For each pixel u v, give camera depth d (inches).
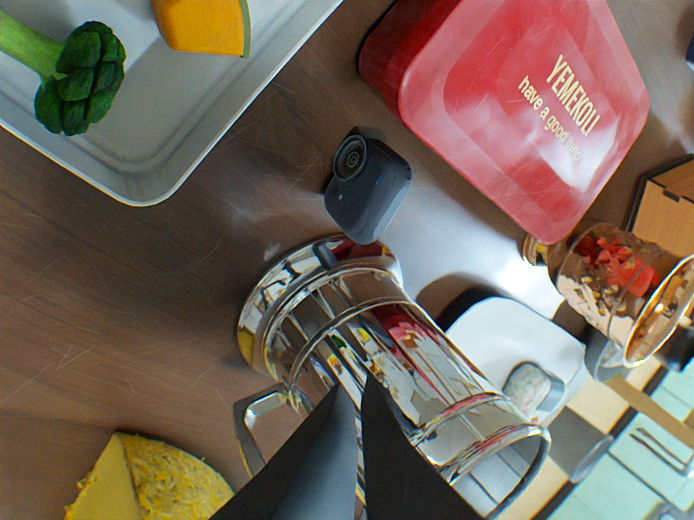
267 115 9.52
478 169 10.49
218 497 9.68
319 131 10.30
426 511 2.92
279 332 9.83
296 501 3.51
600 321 13.29
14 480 7.83
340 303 9.85
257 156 9.63
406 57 8.90
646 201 18.79
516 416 8.08
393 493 3.19
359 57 10.36
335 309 9.73
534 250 15.62
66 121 5.96
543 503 122.50
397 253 12.66
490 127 10.07
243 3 7.45
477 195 13.79
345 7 9.84
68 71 5.93
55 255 7.67
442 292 14.22
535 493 114.45
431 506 2.96
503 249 15.31
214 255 9.63
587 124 11.99
